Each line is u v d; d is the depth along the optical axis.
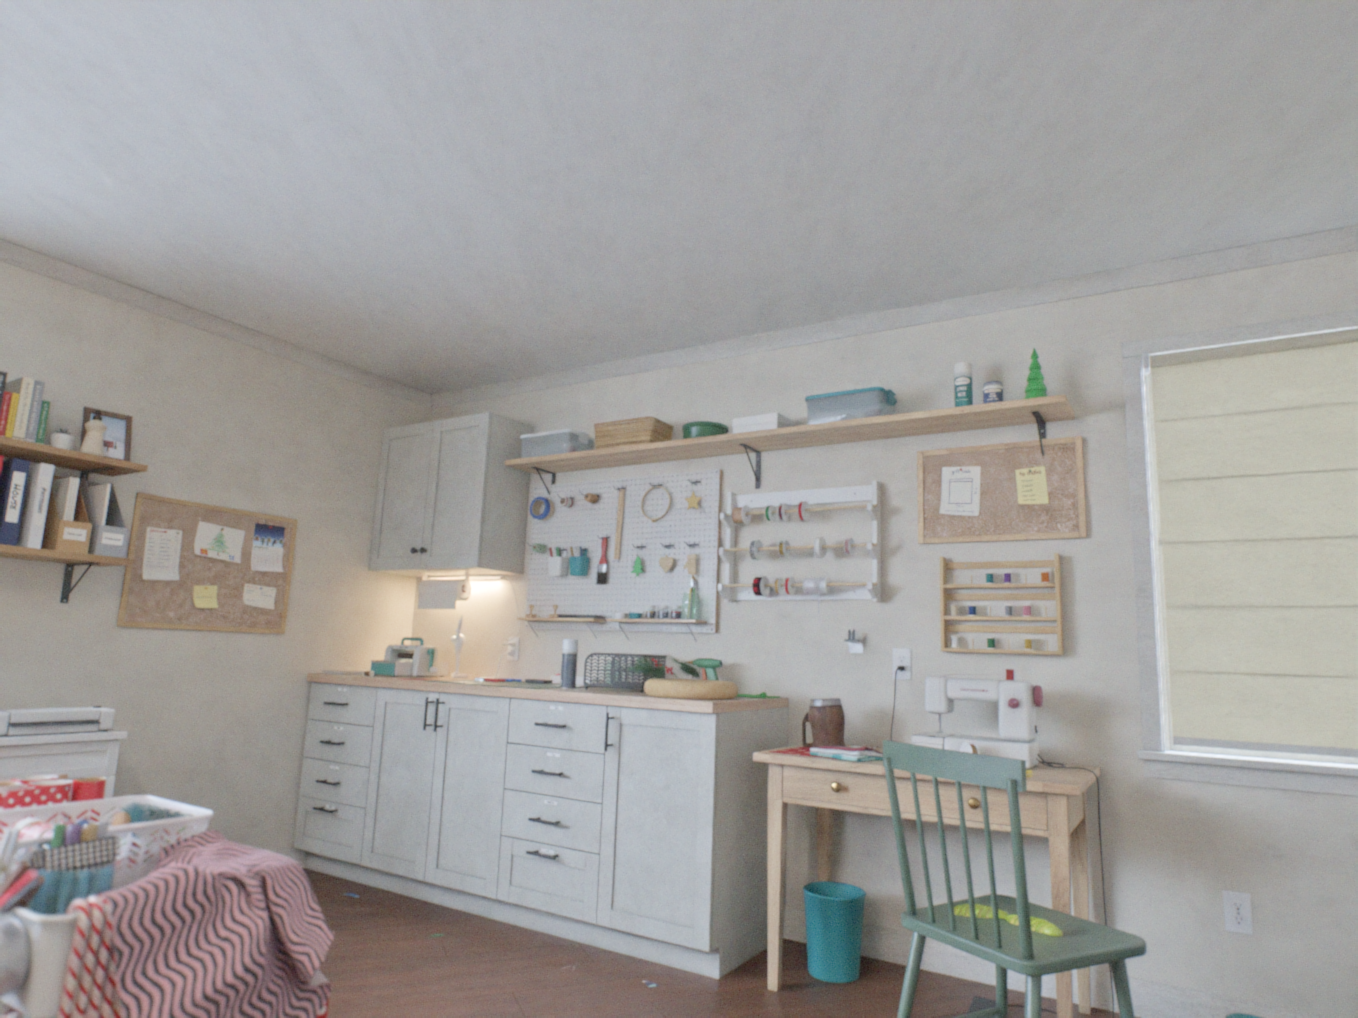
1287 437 2.609
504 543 4.097
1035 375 2.918
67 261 3.172
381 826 3.606
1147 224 2.626
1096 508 2.884
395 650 4.120
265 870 0.977
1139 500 2.804
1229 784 2.552
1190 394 2.771
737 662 3.503
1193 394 2.766
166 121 2.283
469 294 3.346
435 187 2.570
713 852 2.786
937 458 3.187
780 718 3.279
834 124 2.196
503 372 4.282
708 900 2.753
